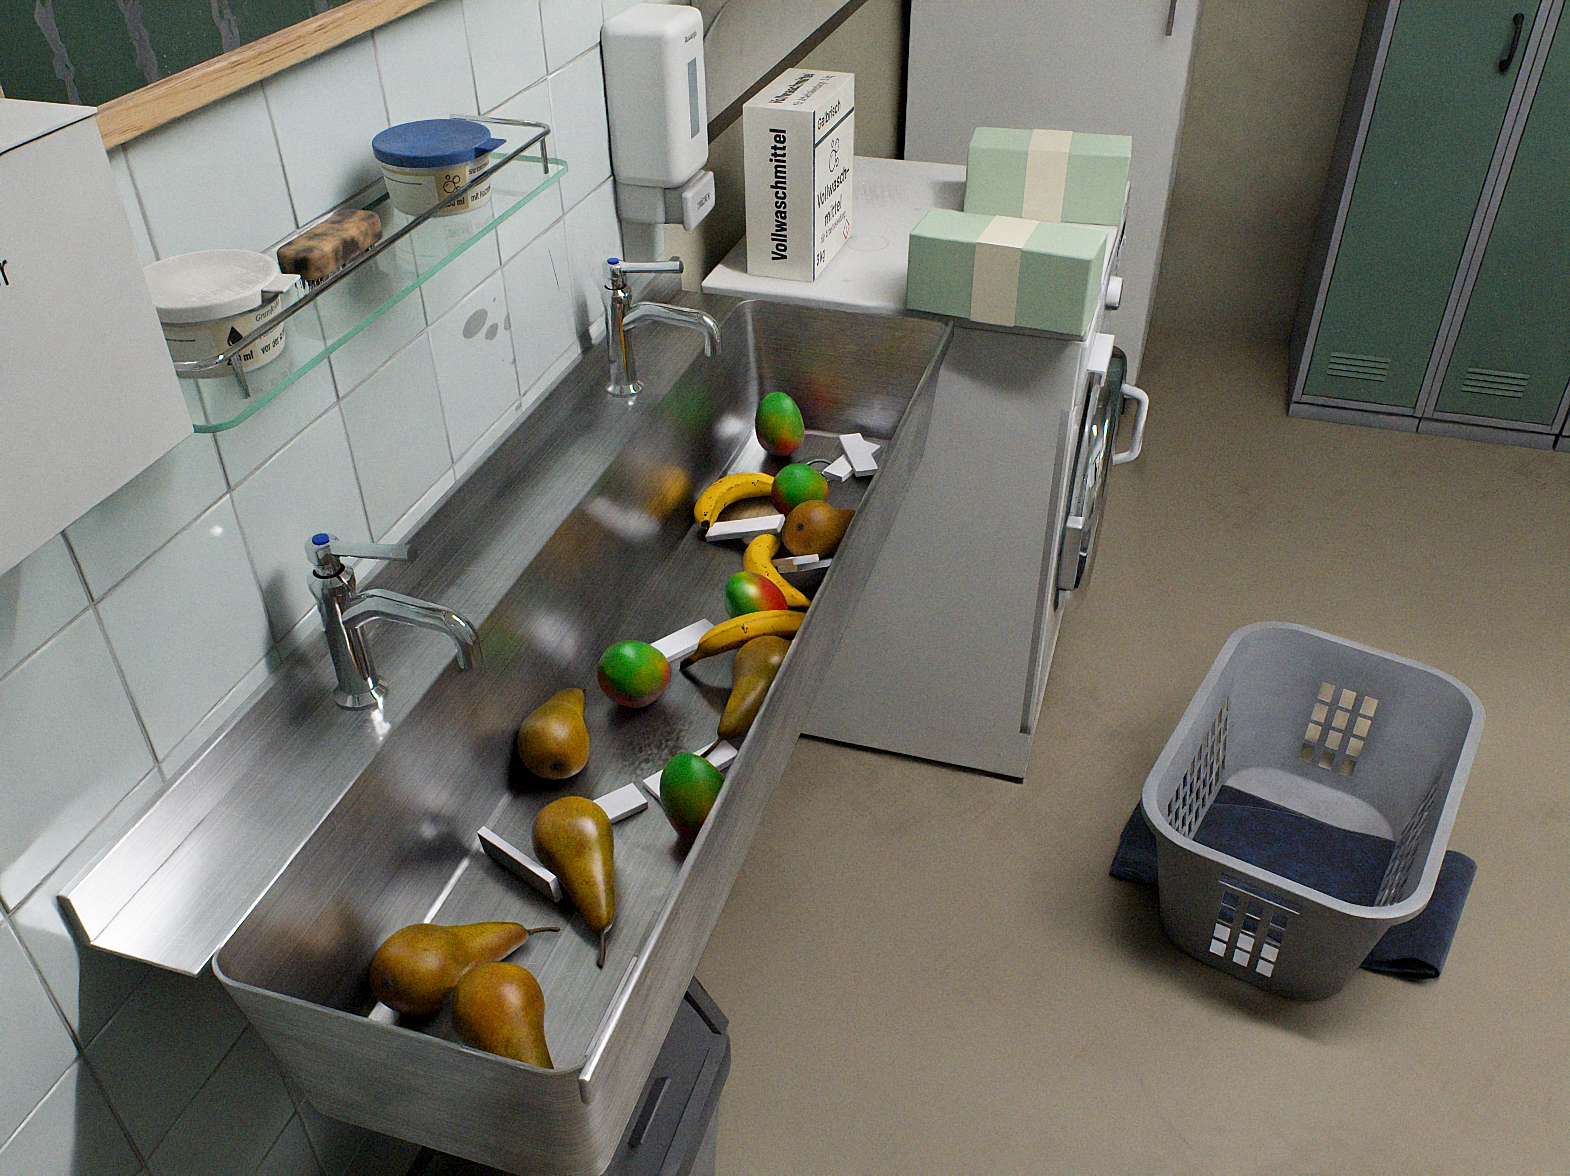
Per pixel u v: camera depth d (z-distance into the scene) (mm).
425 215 1002
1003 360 1817
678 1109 1330
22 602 854
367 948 1123
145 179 893
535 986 1081
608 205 1608
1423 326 3052
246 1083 1188
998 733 2211
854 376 1852
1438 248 2945
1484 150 2805
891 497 1628
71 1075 971
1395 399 3169
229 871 1008
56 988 942
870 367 1838
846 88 1861
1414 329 3062
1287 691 2215
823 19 2356
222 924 967
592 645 1485
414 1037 889
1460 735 2011
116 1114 1030
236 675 1076
